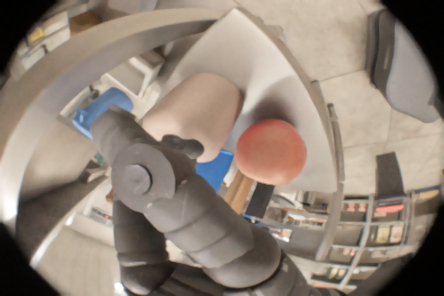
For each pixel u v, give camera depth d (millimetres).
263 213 256
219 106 101
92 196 1666
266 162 99
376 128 455
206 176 242
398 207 236
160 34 84
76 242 914
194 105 90
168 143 53
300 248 313
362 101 410
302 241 331
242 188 157
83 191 217
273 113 132
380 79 178
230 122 115
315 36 295
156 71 531
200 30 136
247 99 130
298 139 102
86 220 1435
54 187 115
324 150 142
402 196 231
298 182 267
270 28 156
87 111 1010
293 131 105
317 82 466
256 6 270
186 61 110
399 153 402
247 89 118
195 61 107
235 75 108
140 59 389
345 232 1163
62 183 148
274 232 205
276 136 99
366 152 642
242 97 128
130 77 603
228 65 101
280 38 206
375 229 663
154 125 90
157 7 233
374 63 180
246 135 119
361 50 213
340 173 337
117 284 622
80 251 793
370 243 651
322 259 189
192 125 85
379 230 581
